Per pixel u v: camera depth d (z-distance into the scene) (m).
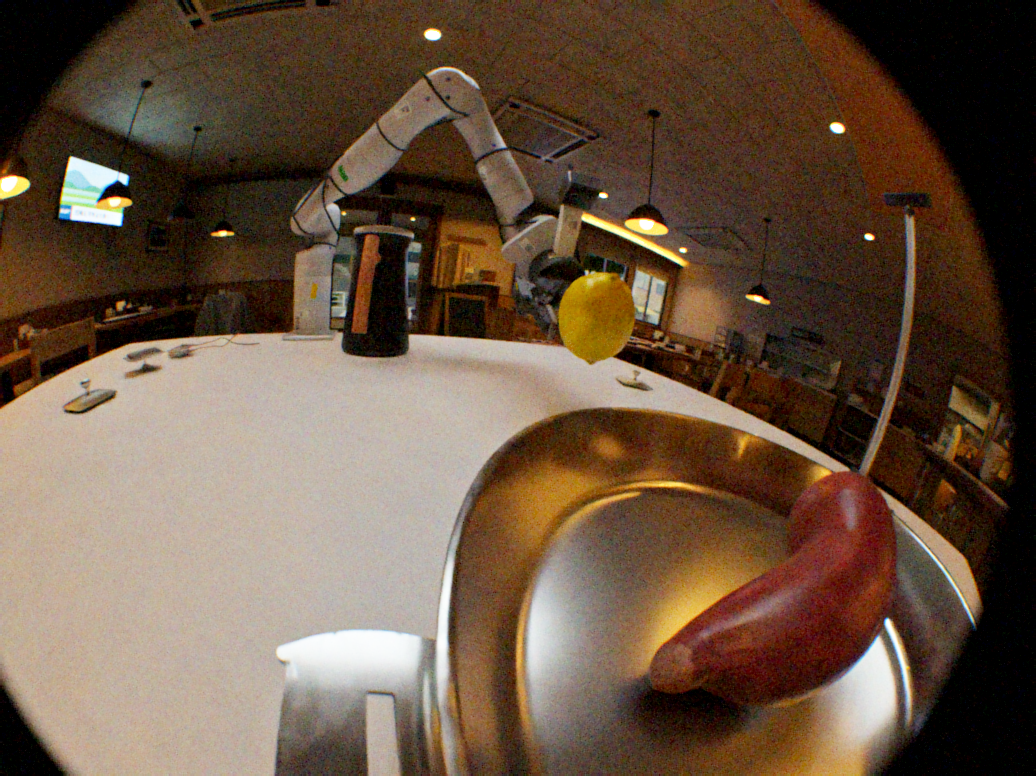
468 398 0.382
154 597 0.076
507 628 0.101
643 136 1.689
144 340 1.880
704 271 4.904
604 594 0.123
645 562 0.142
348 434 0.253
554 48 0.946
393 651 0.050
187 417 0.230
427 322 4.485
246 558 0.117
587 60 0.991
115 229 1.316
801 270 2.761
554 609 0.115
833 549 0.059
